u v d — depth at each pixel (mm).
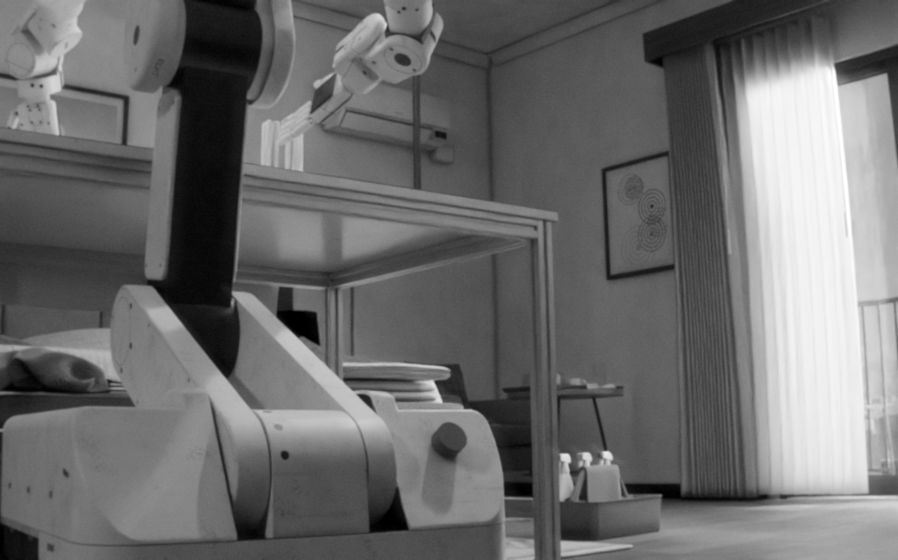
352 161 6298
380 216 1937
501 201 6934
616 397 6051
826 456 4895
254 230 2227
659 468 5769
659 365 5832
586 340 6266
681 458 5408
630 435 5948
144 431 1070
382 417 1237
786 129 5168
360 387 3075
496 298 6896
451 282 6684
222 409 1129
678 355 5471
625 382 6010
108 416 1059
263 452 1096
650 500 3679
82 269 2461
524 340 6667
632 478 5908
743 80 5456
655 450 5801
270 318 1467
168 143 1467
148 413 1085
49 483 1103
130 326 1427
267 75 1521
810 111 5073
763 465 5149
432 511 1188
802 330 5022
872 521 3635
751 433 5128
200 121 1469
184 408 1112
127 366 1428
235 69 1492
